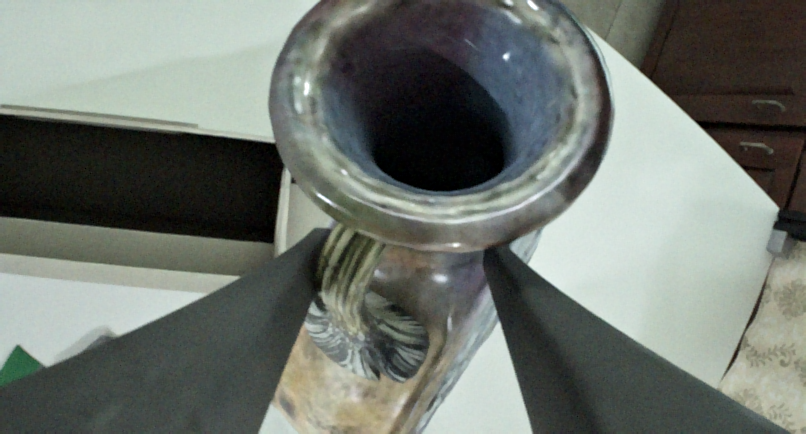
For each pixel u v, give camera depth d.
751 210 0.920
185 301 0.625
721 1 1.524
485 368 0.767
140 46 0.571
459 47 0.106
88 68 0.555
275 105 0.090
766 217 0.939
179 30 0.583
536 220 0.082
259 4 0.608
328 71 0.096
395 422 0.139
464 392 0.762
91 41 0.552
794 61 1.212
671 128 0.825
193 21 0.586
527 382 0.072
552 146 0.088
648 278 0.847
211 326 0.061
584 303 0.809
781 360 0.871
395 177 0.163
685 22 1.641
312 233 0.116
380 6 0.099
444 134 0.134
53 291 0.572
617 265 0.821
